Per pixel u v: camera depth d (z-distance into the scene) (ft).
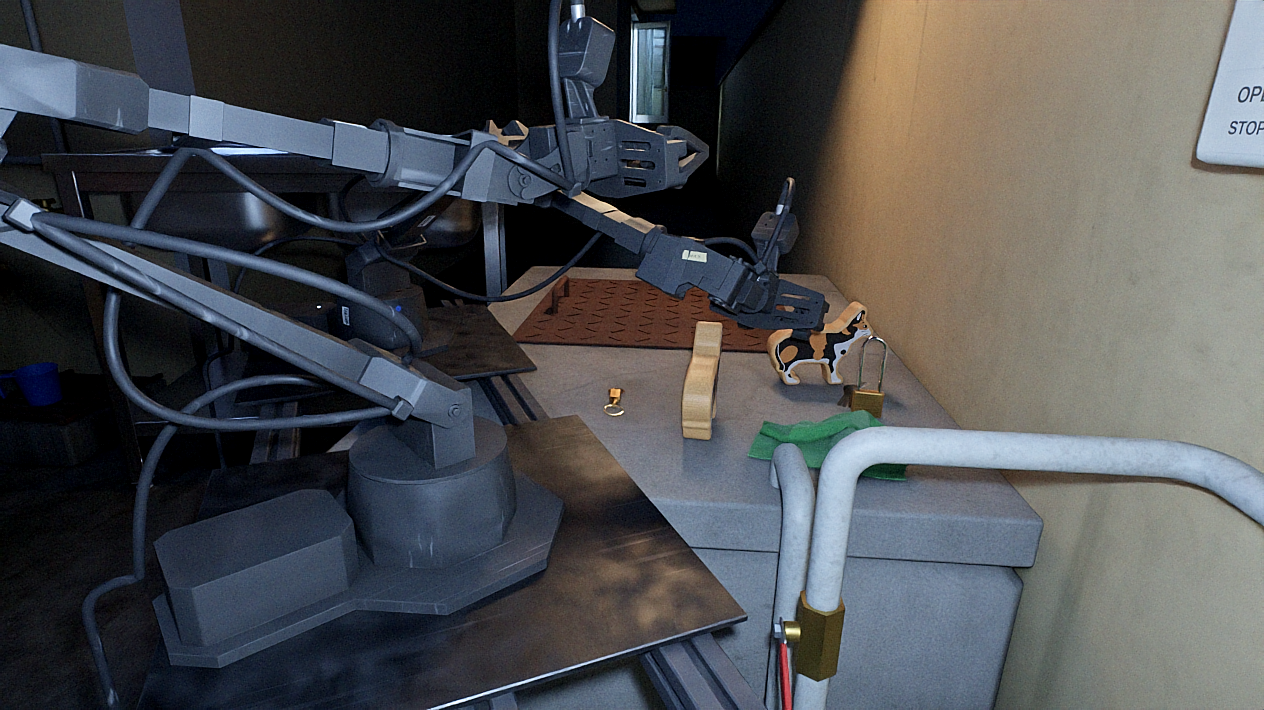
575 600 1.639
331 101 9.810
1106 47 2.121
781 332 3.399
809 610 1.745
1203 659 1.637
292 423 1.476
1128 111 2.001
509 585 1.687
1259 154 1.241
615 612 1.601
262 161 5.175
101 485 5.953
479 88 16.625
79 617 4.392
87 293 5.316
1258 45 1.252
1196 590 1.668
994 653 2.468
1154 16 1.905
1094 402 2.108
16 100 1.018
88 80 1.075
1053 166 2.400
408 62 12.411
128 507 5.628
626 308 4.729
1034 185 2.527
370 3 10.867
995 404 2.766
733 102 20.705
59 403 6.518
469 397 1.696
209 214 5.466
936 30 3.614
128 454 5.766
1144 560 1.856
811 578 1.737
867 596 2.433
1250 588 1.512
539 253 16.706
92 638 1.640
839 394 3.334
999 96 2.843
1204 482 1.515
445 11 14.149
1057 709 2.240
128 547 5.109
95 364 7.377
